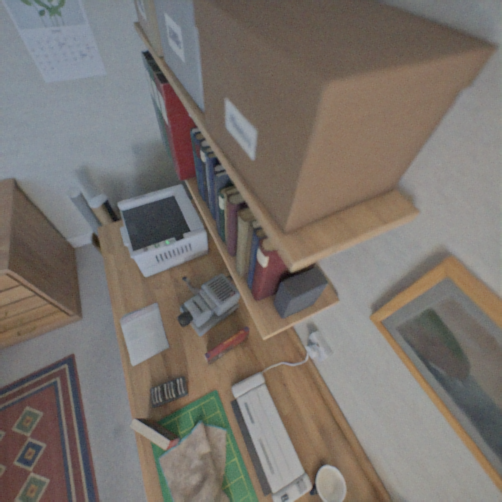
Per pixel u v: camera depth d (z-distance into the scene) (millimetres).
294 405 992
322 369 976
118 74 1448
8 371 1676
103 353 1762
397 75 219
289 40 240
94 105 1512
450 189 356
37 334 1788
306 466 888
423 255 428
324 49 230
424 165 378
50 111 1442
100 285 2052
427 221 402
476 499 496
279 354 1098
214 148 478
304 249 342
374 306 583
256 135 326
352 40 246
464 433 450
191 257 1323
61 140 1577
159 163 1993
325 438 936
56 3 1148
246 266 650
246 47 271
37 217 1778
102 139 1676
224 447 899
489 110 292
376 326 571
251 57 269
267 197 361
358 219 377
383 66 212
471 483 494
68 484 1374
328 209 358
